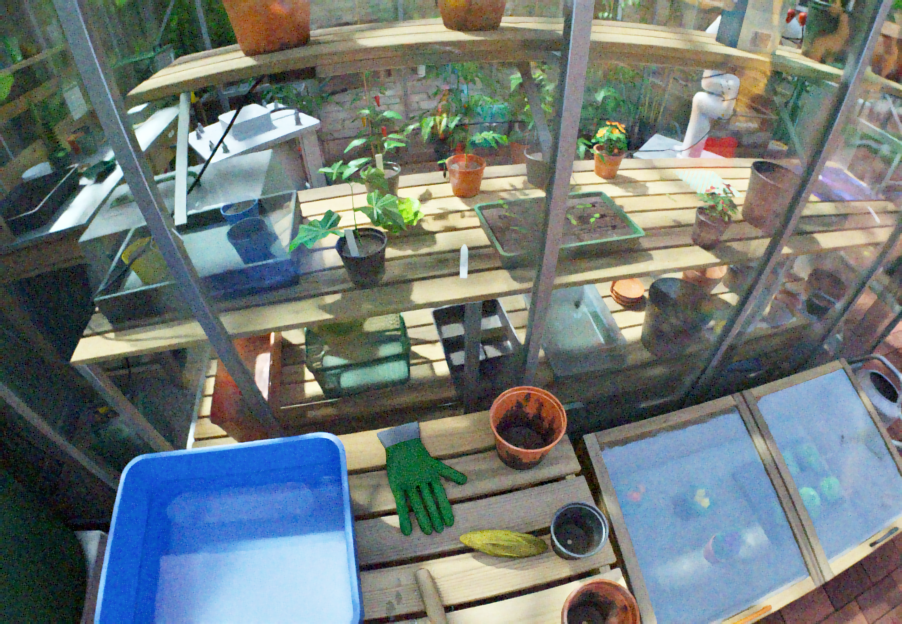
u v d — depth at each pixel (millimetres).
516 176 1212
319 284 883
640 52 552
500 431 821
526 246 890
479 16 539
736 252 951
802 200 743
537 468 781
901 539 1077
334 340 1403
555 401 757
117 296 769
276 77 607
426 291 860
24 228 1037
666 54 558
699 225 931
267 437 1191
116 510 541
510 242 900
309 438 644
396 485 750
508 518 716
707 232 922
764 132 2983
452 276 909
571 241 902
